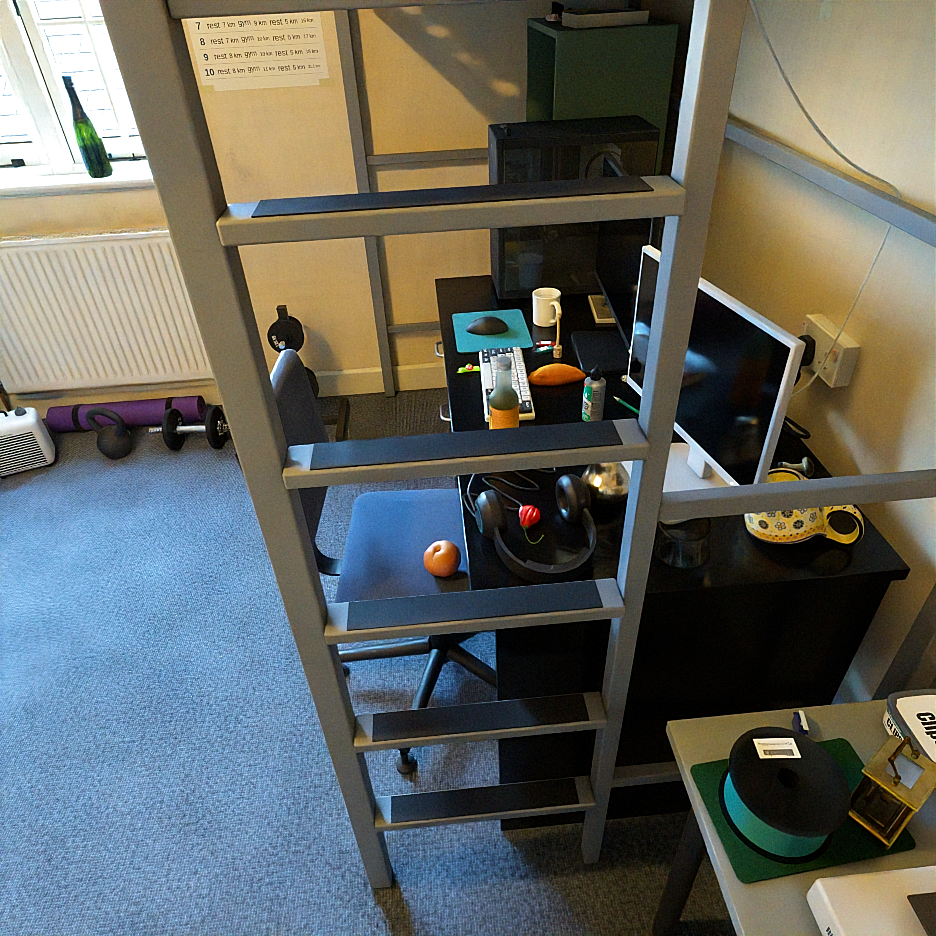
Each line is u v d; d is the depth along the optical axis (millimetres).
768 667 1173
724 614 1075
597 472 1140
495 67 2271
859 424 1251
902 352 1121
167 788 1565
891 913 706
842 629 1124
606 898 1346
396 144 2389
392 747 1043
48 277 2475
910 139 1063
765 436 941
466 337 1717
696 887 1355
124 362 2694
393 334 2827
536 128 1711
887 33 1095
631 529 833
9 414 2519
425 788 1540
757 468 975
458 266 2674
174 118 516
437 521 1589
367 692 1749
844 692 1371
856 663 1322
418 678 1777
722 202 1738
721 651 1133
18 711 1747
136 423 2780
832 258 1291
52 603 2045
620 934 1295
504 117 2365
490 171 1802
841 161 1240
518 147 1639
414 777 1562
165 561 2172
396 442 749
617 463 1135
